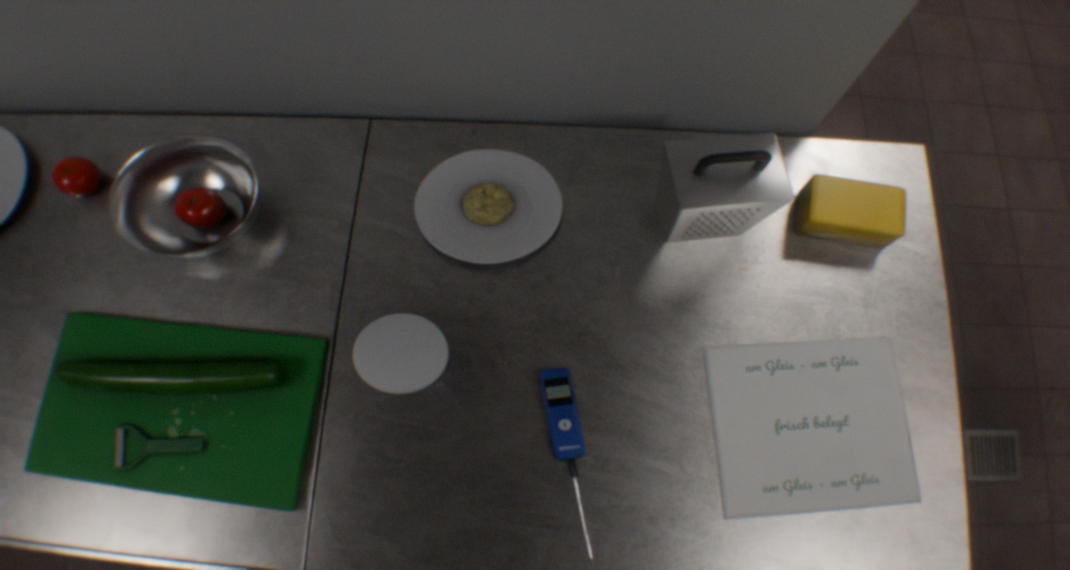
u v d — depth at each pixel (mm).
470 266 955
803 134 1070
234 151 932
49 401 869
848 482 858
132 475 838
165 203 968
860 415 887
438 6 814
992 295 1856
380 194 991
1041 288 1863
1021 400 1756
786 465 865
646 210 985
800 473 862
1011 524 1646
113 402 870
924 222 981
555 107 1039
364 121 1032
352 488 854
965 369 1785
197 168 974
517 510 847
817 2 760
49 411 864
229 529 835
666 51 879
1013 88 2091
